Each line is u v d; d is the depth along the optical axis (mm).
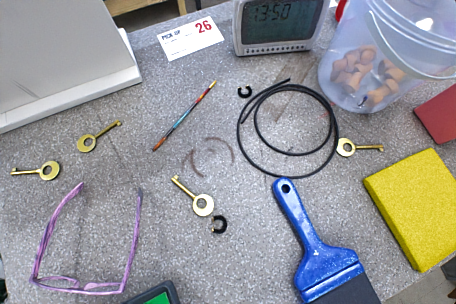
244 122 400
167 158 379
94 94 404
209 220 346
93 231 340
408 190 348
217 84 426
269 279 320
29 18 276
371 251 331
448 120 354
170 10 1769
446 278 1146
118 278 320
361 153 382
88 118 403
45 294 312
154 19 1737
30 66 334
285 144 387
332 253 310
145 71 436
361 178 368
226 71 436
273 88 418
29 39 299
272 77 432
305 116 405
